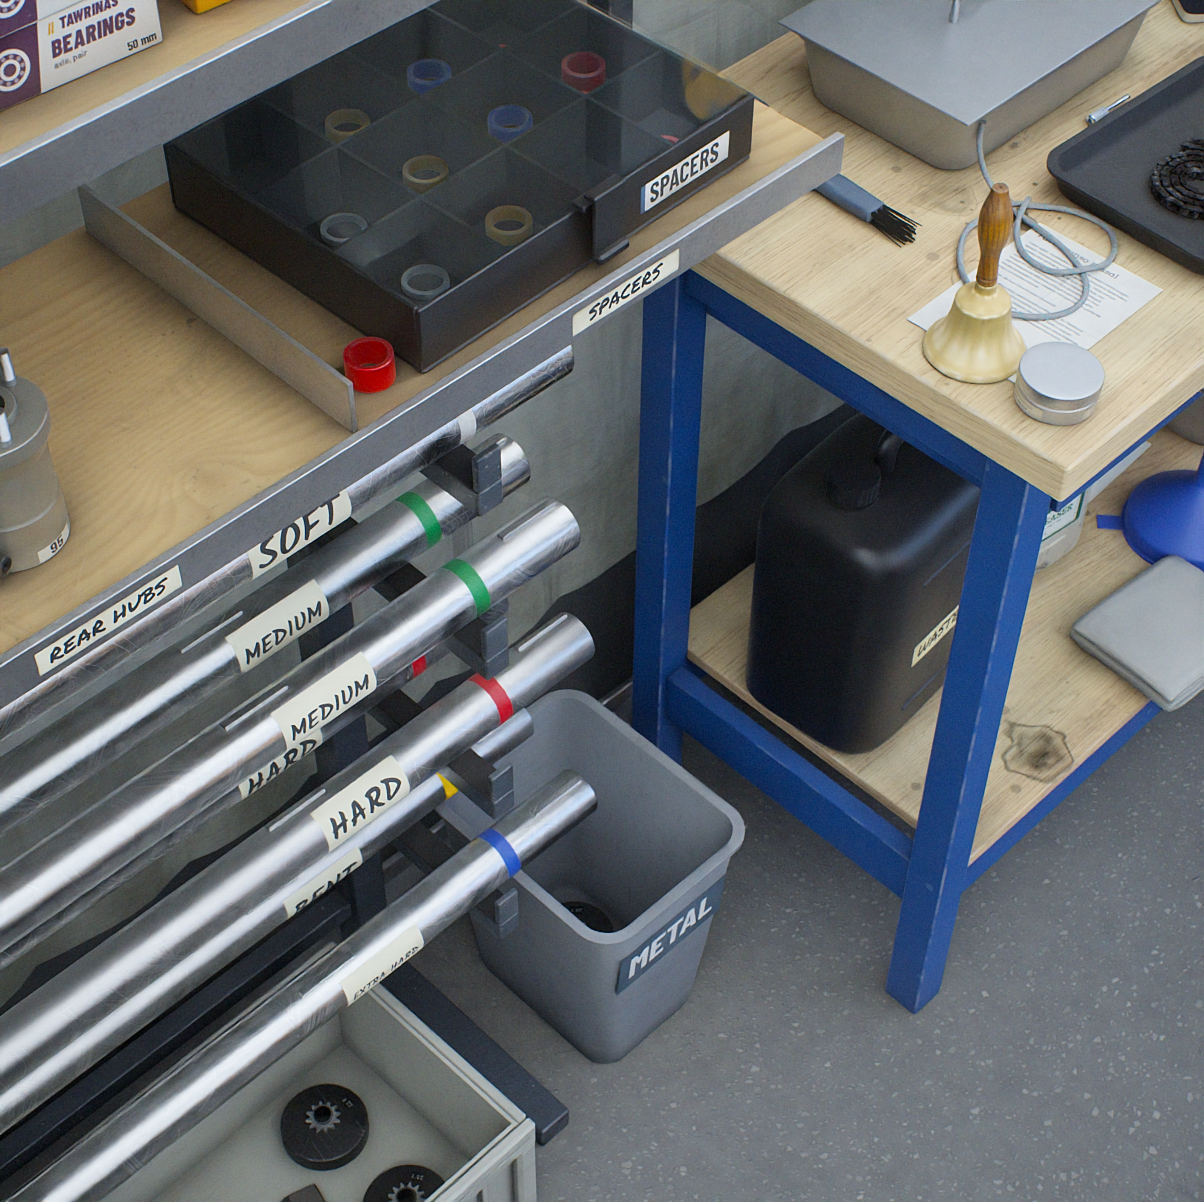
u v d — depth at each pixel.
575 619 1.967
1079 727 2.317
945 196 1.867
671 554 2.235
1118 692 2.350
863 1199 2.216
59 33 1.054
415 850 2.088
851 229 1.836
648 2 1.987
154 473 1.318
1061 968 2.403
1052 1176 2.234
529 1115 2.243
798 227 1.837
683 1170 2.236
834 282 1.789
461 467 1.625
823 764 2.593
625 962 2.128
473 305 1.380
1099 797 2.563
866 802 2.555
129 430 1.344
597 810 2.350
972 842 2.171
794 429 2.623
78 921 2.101
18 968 2.074
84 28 1.062
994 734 2.038
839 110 1.938
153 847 1.814
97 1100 2.133
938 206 1.858
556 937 2.152
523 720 2.144
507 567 1.760
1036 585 2.455
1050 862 2.499
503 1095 2.104
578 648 1.959
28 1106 1.870
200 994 2.205
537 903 2.133
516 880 2.114
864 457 2.100
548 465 2.275
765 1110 2.283
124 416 1.352
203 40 1.100
